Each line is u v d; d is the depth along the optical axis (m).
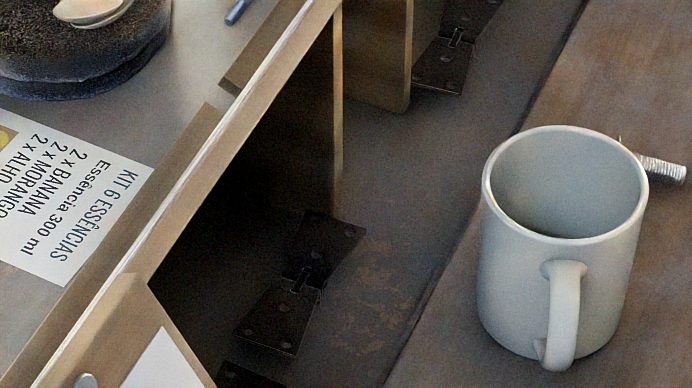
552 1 1.123
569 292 0.757
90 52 1.033
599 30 1.011
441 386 0.825
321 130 0.926
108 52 1.036
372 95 1.045
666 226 0.899
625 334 0.847
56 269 0.957
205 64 1.079
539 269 0.778
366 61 1.027
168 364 0.494
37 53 1.029
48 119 1.044
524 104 1.053
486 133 1.034
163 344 0.493
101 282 0.930
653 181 0.922
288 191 0.976
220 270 0.957
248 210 0.990
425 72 1.052
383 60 1.020
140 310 0.487
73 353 0.468
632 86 0.976
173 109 1.050
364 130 1.037
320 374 0.905
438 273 0.957
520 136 0.811
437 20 1.109
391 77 1.027
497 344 0.843
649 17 1.019
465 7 1.096
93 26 1.024
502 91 1.061
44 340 0.897
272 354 0.915
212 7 1.119
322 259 0.943
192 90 1.062
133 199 0.966
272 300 0.922
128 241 0.951
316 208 0.976
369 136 1.033
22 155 1.021
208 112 1.020
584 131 0.814
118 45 1.035
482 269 0.820
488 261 0.807
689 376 0.829
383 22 0.998
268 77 0.636
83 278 0.926
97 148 1.025
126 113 1.048
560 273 0.762
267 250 0.967
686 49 0.998
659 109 0.962
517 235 0.771
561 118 0.957
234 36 1.098
